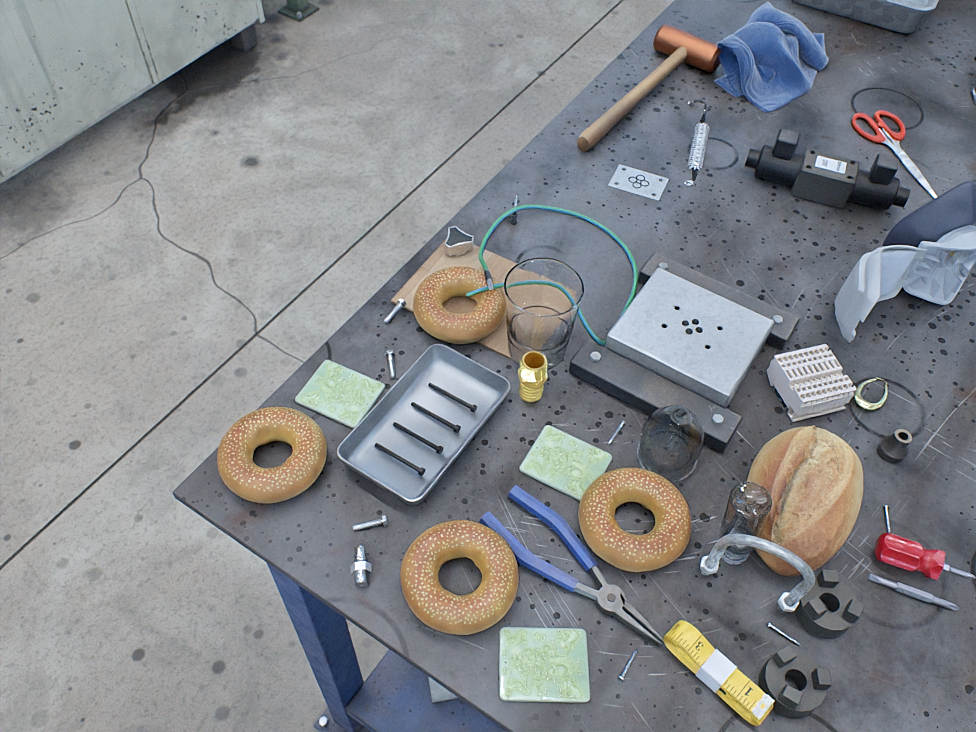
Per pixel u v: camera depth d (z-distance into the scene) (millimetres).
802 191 1076
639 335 888
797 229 1050
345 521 793
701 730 688
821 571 740
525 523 796
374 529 789
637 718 692
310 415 864
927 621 748
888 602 758
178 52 2462
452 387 888
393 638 727
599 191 1084
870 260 879
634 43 1292
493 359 914
